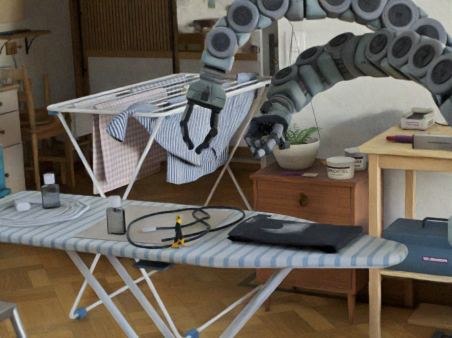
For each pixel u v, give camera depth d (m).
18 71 5.909
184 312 4.141
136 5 6.803
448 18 3.845
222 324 3.994
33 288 4.511
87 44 7.065
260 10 2.182
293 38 4.154
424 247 3.566
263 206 3.979
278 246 2.023
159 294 4.368
